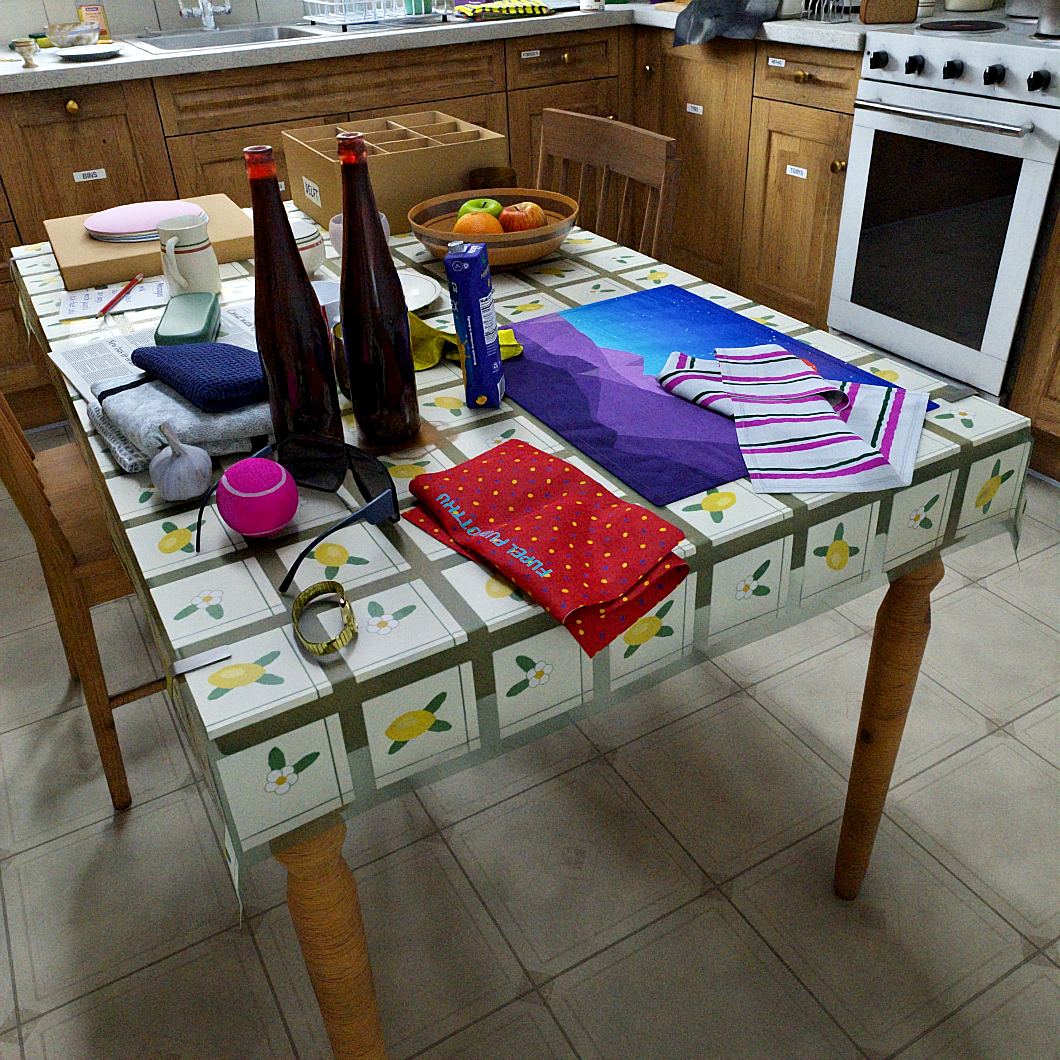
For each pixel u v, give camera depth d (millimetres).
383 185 1532
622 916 1360
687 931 1336
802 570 2032
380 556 799
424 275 1340
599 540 789
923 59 2139
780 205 2693
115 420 943
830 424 931
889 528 910
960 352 2279
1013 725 1637
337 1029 909
